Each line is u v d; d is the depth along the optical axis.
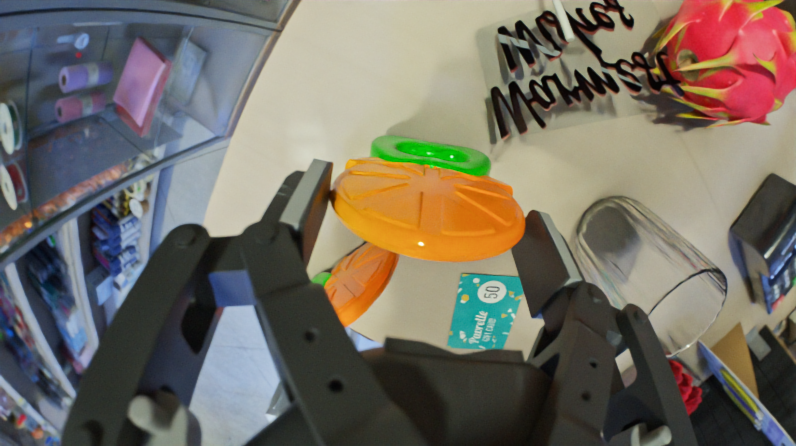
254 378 1.912
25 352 0.613
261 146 0.192
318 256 0.232
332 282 0.195
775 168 0.152
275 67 0.166
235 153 0.195
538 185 0.192
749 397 0.160
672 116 0.155
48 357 0.696
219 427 2.605
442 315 0.251
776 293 0.176
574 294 0.082
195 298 0.064
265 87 0.172
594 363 0.056
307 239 0.082
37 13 0.124
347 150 0.191
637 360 0.068
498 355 0.060
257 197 0.211
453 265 0.226
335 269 0.214
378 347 0.057
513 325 0.252
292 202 0.079
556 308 0.088
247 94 0.885
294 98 0.176
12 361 0.633
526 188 0.193
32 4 0.108
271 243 0.065
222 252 0.065
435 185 0.117
